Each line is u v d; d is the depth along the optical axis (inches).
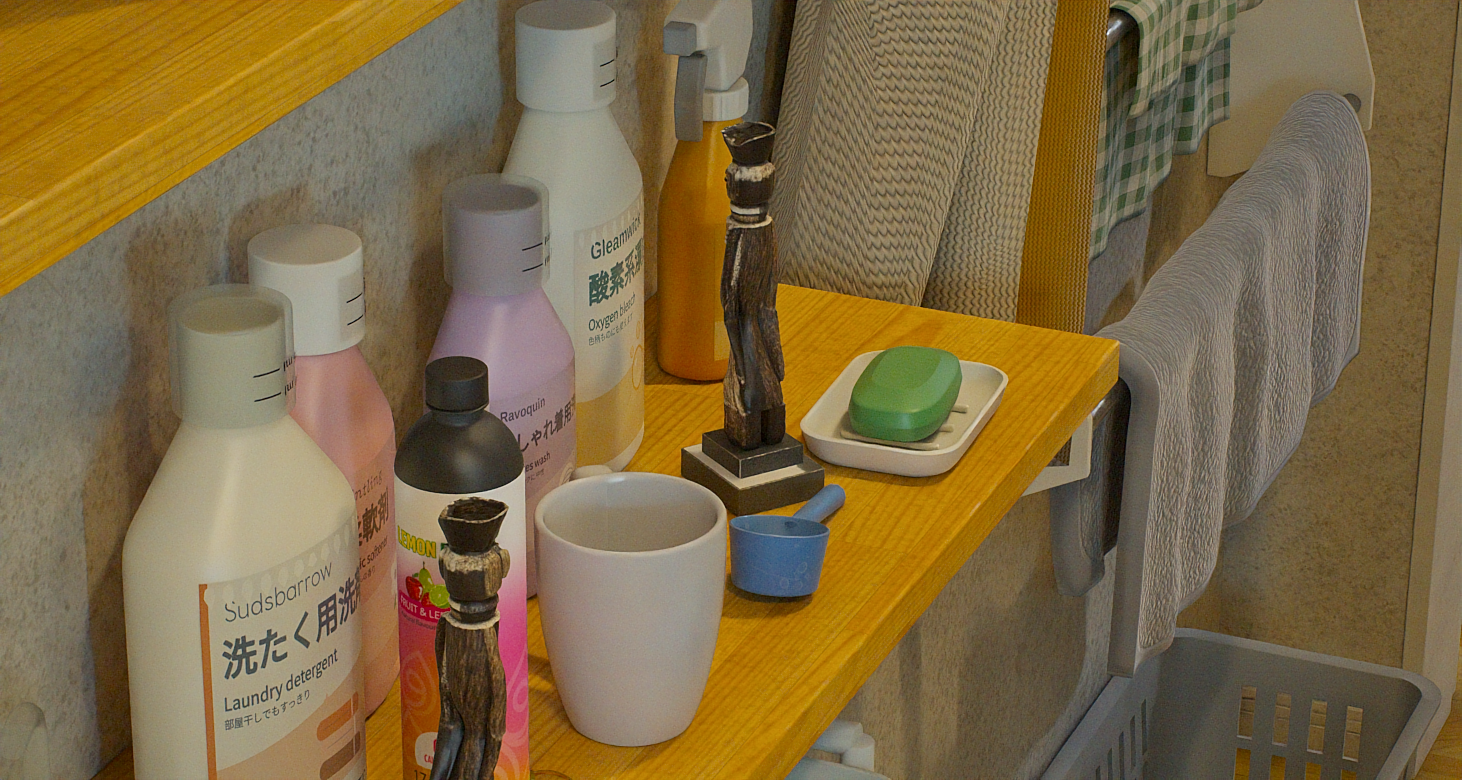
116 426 65.85
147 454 66.98
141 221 65.48
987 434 79.85
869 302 86.13
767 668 70.65
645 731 67.71
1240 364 113.80
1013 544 115.48
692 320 81.48
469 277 70.87
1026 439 79.64
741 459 76.27
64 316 63.72
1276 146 119.47
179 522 60.80
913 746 109.76
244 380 60.61
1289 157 118.03
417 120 74.37
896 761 108.55
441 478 62.02
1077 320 91.60
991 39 86.48
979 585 113.02
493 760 60.92
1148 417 104.80
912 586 73.79
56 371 63.78
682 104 79.44
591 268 75.30
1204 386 109.32
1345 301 123.26
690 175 80.68
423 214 75.28
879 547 75.12
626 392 77.39
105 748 67.37
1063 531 106.99
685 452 77.61
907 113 87.28
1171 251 126.35
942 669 111.07
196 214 67.15
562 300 75.34
